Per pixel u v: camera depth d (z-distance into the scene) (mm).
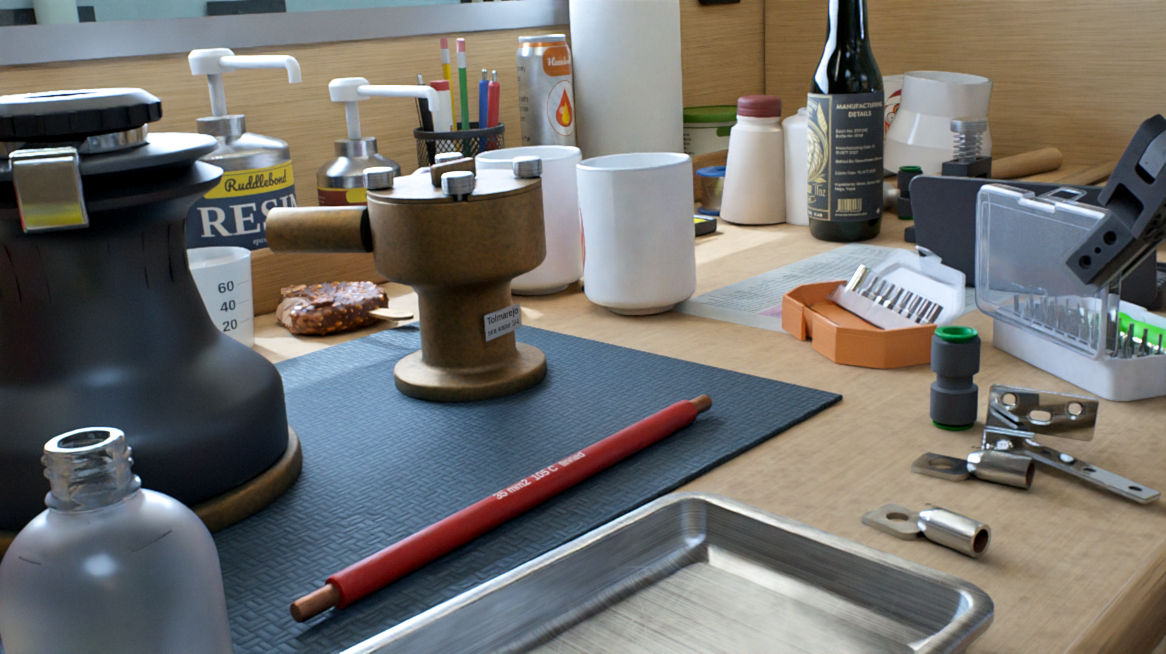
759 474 481
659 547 403
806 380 594
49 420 426
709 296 769
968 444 500
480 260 558
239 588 403
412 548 403
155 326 449
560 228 776
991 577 388
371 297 740
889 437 513
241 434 456
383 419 563
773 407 549
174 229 458
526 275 780
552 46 1044
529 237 574
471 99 1120
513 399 581
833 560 371
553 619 366
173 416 437
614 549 388
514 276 574
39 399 431
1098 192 656
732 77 1427
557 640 358
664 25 1103
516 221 565
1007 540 413
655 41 1101
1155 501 437
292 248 594
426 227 552
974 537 397
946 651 309
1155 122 432
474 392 579
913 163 1158
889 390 572
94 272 434
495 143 988
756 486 469
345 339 716
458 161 589
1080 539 410
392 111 1053
